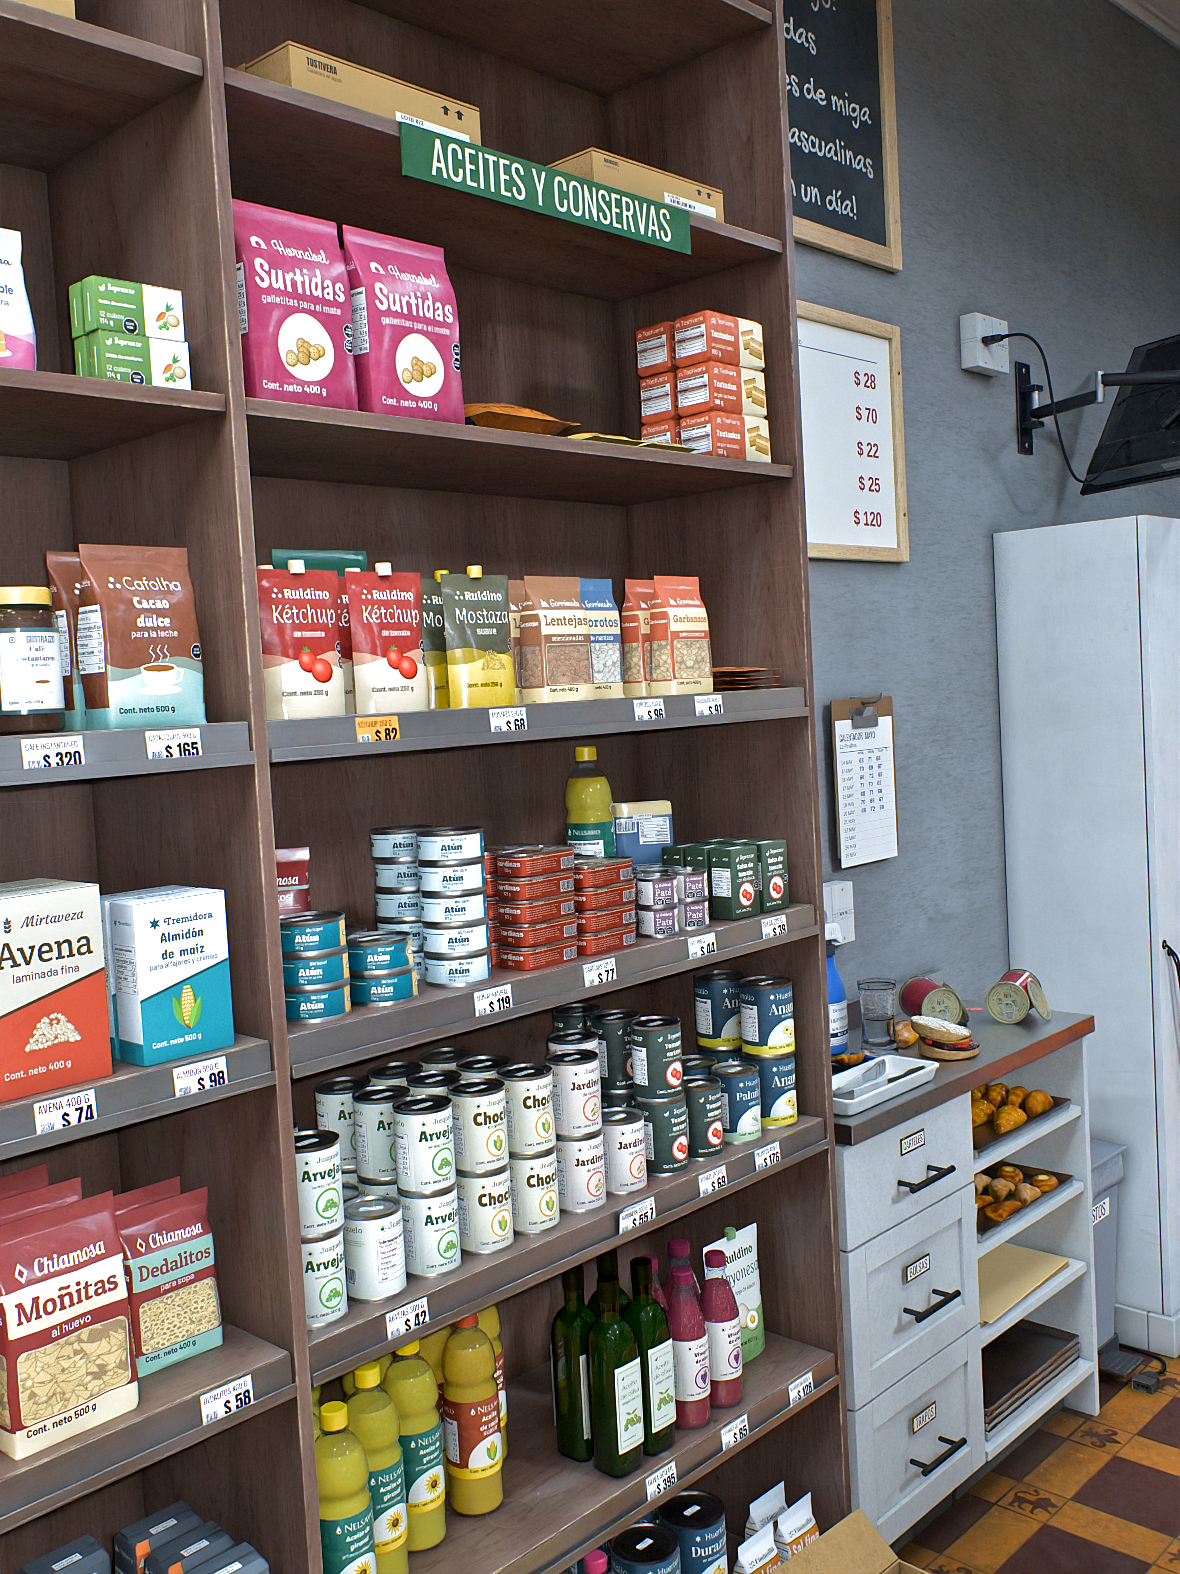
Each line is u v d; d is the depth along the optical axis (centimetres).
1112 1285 328.6
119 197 162.1
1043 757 338.4
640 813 228.0
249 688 152.0
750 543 230.1
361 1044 163.0
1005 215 347.9
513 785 228.4
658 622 206.4
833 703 290.9
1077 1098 300.8
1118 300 394.0
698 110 230.5
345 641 172.8
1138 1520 266.1
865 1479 240.2
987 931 341.2
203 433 154.2
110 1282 143.8
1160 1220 328.6
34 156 167.5
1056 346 367.3
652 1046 204.3
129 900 147.9
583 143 240.0
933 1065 256.0
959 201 332.1
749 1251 233.5
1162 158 415.6
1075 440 375.0
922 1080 254.1
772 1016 223.7
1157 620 322.7
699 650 210.1
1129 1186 332.1
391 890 183.2
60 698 140.1
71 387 138.5
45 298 172.9
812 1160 231.1
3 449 165.0
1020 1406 282.5
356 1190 177.5
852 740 295.7
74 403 142.9
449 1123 175.4
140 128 158.1
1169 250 419.1
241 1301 162.5
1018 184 352.7
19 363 142.6
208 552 155.3
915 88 318.3
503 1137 181.6
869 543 302.9
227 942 158.7
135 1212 154.2
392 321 168.9
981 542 339.3
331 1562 164.0
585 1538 189.3
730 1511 248.9
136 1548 160.2
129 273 161.9
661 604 205.8
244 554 151.4
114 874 174.8
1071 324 373.4
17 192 170.4
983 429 340.0
